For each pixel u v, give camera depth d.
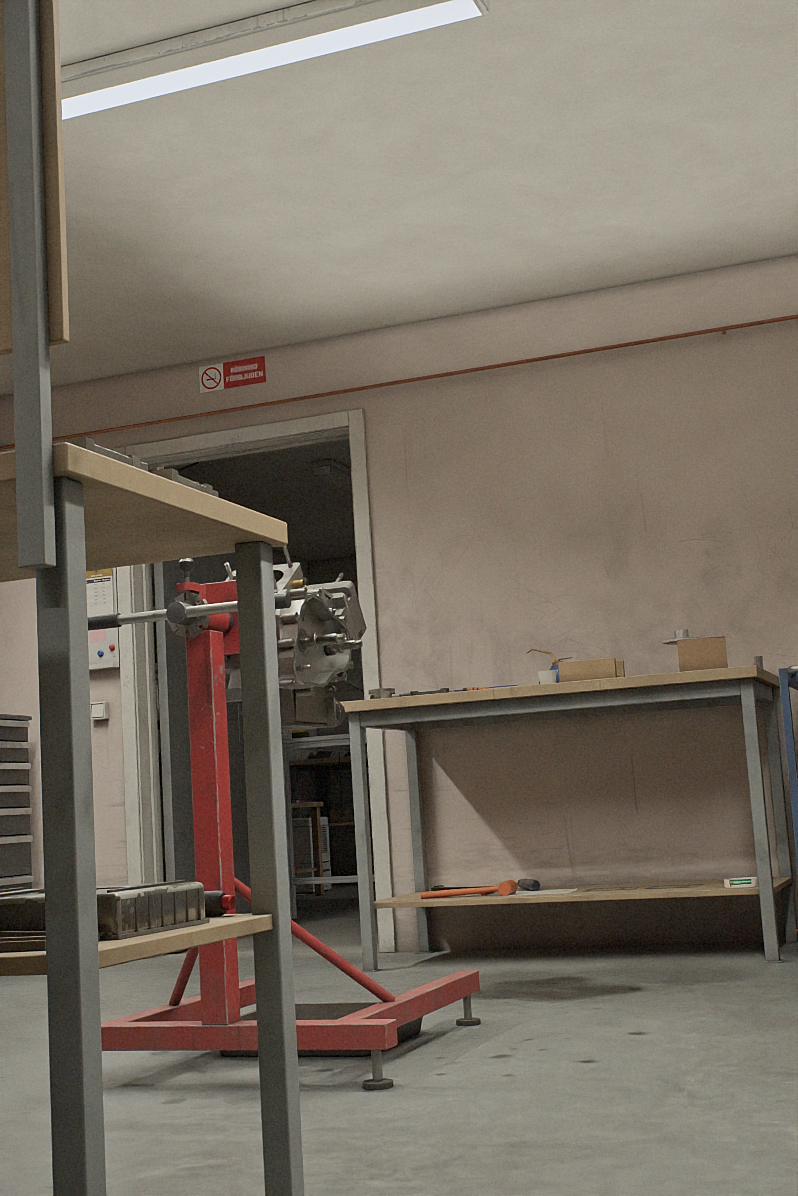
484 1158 2.279
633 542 5.452
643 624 5.407
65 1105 1.362
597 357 5.576
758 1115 2.458
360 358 5.918
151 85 3.664
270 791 1.796
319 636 3.379
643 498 5.457
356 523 5.832
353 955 5.575
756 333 5.378
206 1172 2.300
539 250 5.161
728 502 5.347
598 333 5.585
